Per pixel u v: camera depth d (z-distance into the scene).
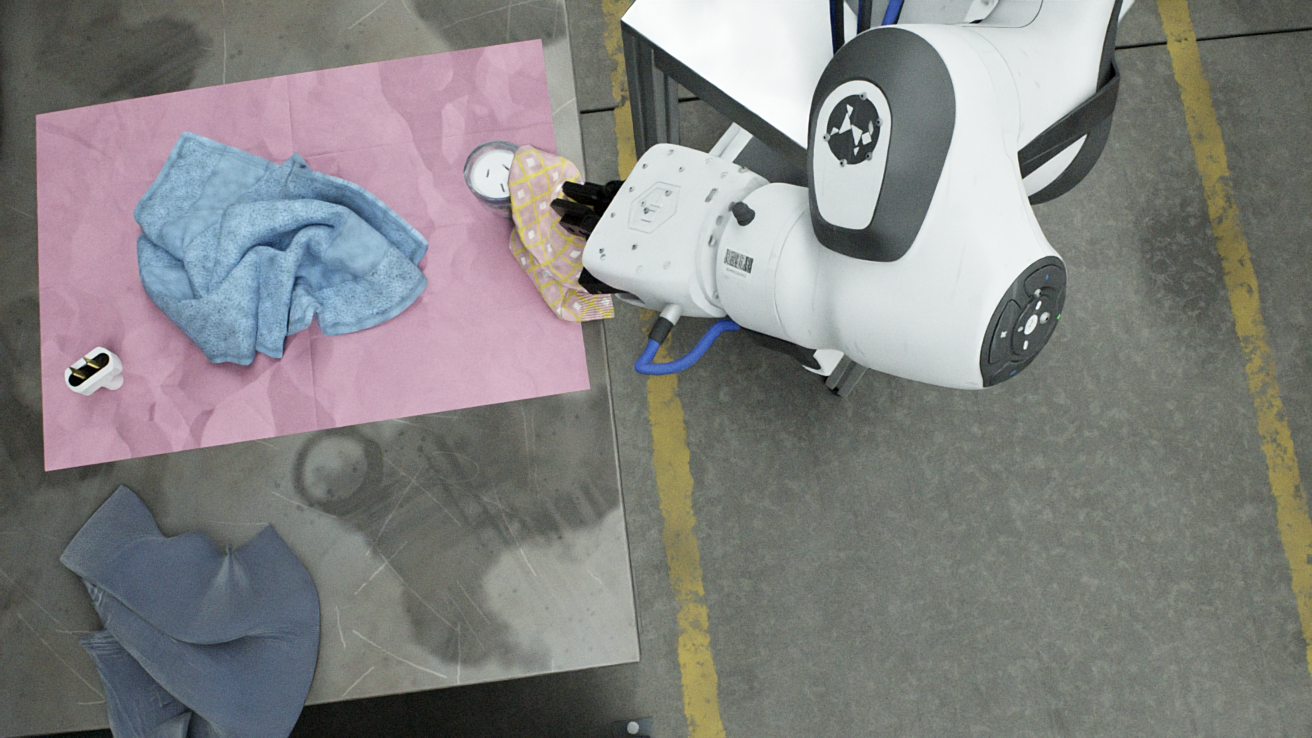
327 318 0.880
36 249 0.900
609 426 0.866
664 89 1.246
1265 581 1.718
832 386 1.747
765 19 1.101
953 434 1.770
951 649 1.702
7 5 0.947
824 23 1.100
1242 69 1.895
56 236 0.902
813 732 1.679
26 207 0.908
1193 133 1.871
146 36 0.939
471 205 0.904
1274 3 1.921
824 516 1.745
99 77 0.931
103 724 0.823
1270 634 1.701
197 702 0.790
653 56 1.128
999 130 0.538
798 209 0.616
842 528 1.741
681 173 0.709
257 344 0.874
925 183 0.531
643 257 0.690
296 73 0.930
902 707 1.685
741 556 1.734
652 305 0.714
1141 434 1.767
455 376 0.875
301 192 0.864
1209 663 1.694
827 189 0.558
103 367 0.840
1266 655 1.695
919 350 0.556
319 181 0.857
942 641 1.705
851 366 1.613
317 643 0.823
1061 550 1.731
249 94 0.926
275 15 0.941
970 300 0.531
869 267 0.566
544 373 0.875
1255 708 1.679
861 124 0.538
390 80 0.927
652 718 1.684
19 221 0.906
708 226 0.657
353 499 0.856
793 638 1.707
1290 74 1.893
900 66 0.526
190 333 0.851
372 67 0.930
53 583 0.845
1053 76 0.574
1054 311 0.562
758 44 1.096
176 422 0.869
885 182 0.530
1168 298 1.813
